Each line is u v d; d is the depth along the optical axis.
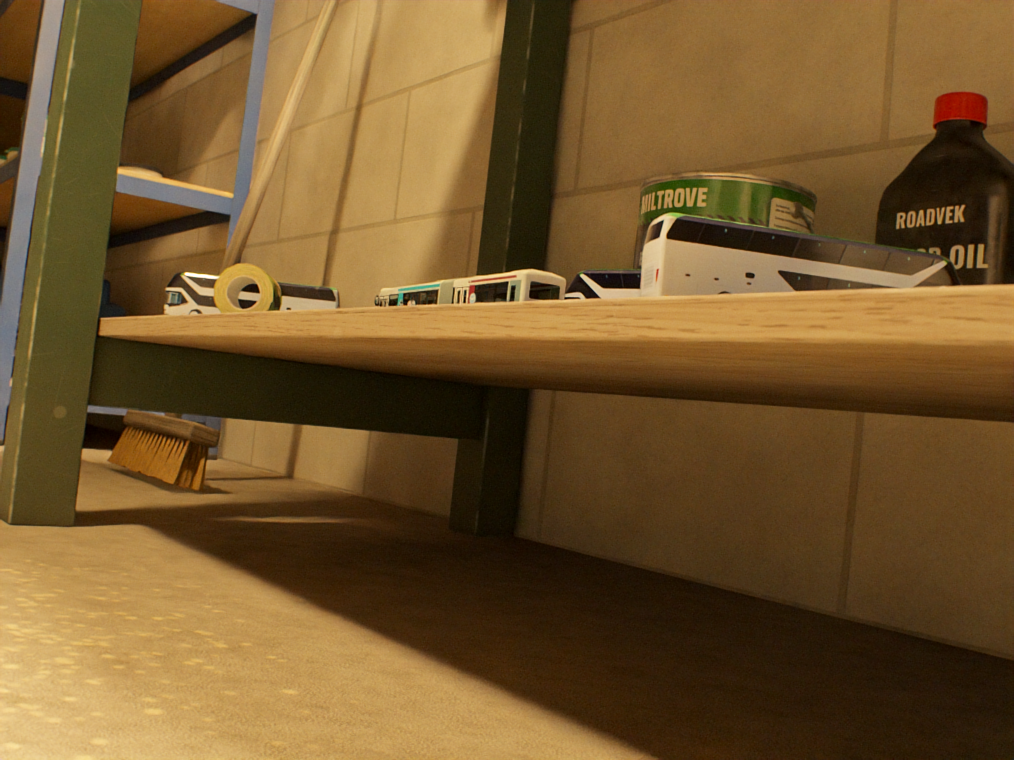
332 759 0.438
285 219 2.028
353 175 1.822
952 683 0.714
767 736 0.541
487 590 0.909
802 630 0.870
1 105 3.241
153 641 0.601
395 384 1.230
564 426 1.297
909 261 0.489
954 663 0.787
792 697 0.632
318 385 1.169
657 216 0.846
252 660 0.585
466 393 1.293
